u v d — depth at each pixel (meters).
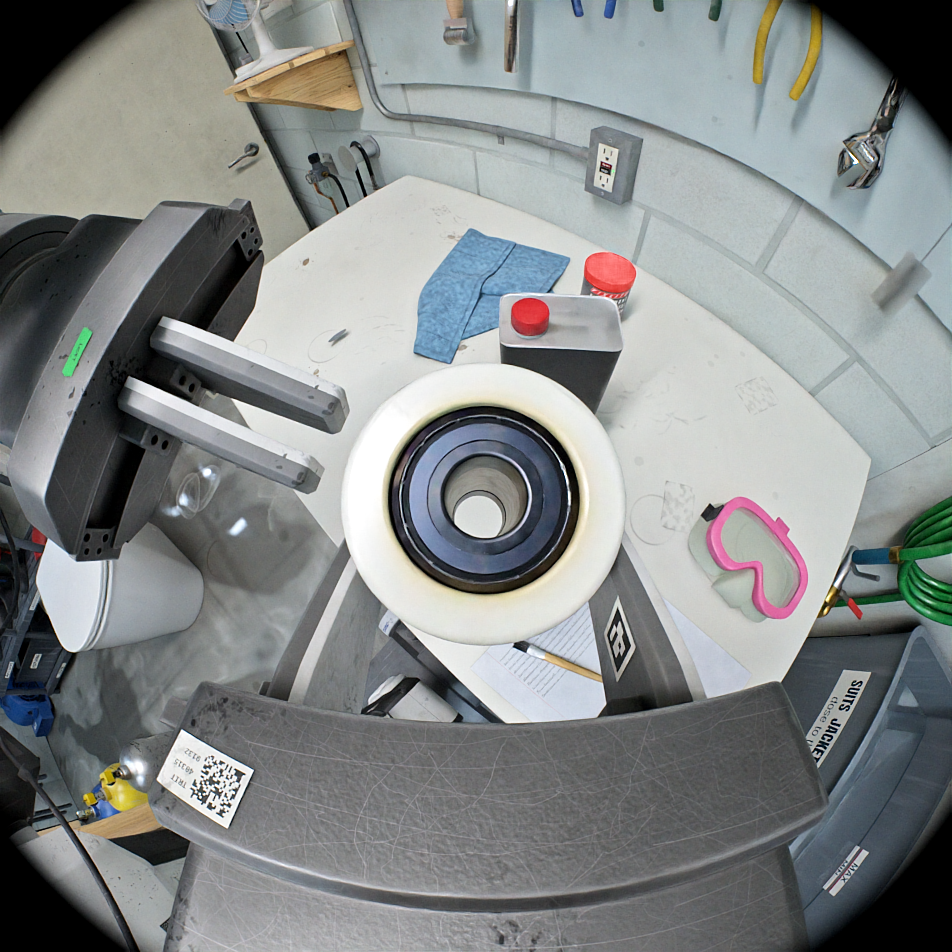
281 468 0.080
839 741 0.394
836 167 0.175
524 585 0.070
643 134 0.341
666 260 0.503
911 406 0.277
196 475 1.569
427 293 0.539
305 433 0.502
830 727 0.447
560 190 0.535
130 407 0.067
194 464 1.594
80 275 0.057
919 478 0.309
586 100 0.334
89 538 0.068
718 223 0.376
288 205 1.196
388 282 0.592
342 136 0.758
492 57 0.339
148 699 1.190
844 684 0.496
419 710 0.584
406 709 0.574
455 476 0.081
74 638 0.697
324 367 0.540
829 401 0.416
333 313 0.581
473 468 0.085
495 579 0.071
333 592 0.075
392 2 0.283
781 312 0.398
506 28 0.256
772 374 0.458
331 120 0.714
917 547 0.292
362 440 0.073
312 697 0.054
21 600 0.890
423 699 0.610
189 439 0.073
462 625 0.066
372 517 0.070
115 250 0.061
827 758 0.390
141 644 1.292
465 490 0.112
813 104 0.138
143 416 0.068
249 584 1.353
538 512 0.072
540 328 0.273
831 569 0.350
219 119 0.703
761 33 0.100
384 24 0.338
